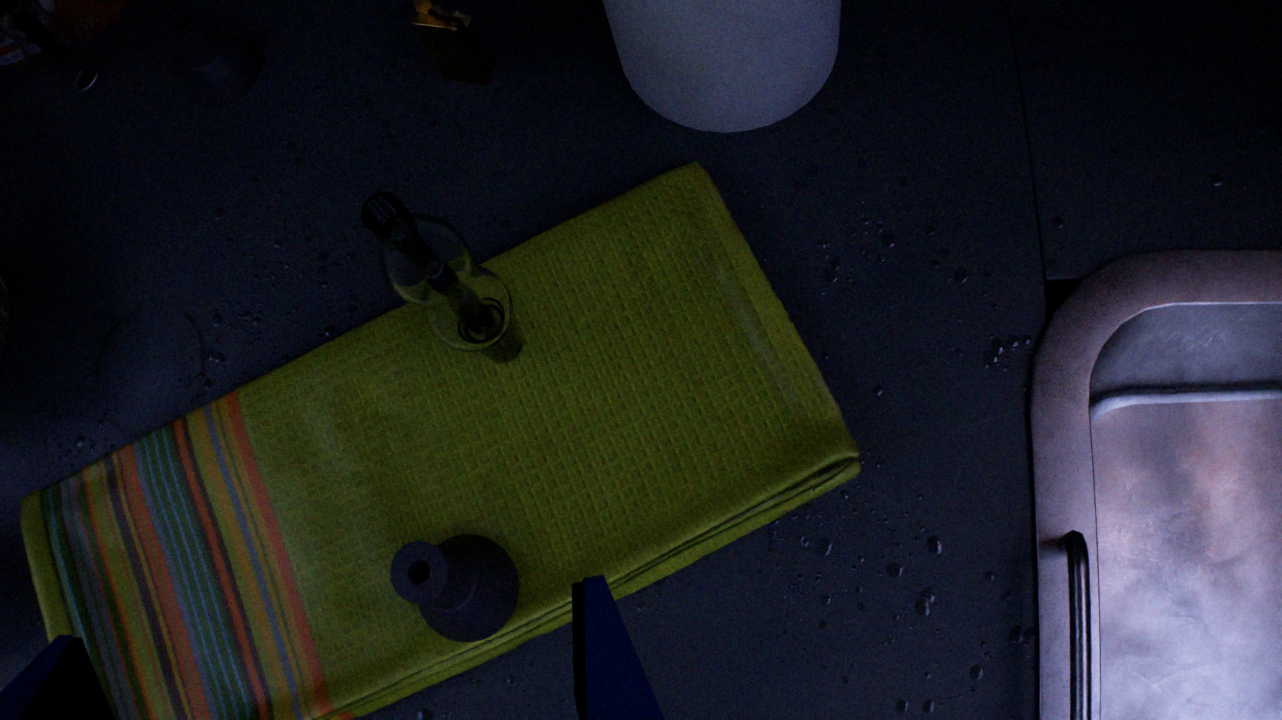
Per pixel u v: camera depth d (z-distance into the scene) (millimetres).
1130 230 432
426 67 499
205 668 420
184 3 536
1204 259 420
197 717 413
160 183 504
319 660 412
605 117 479
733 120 456
